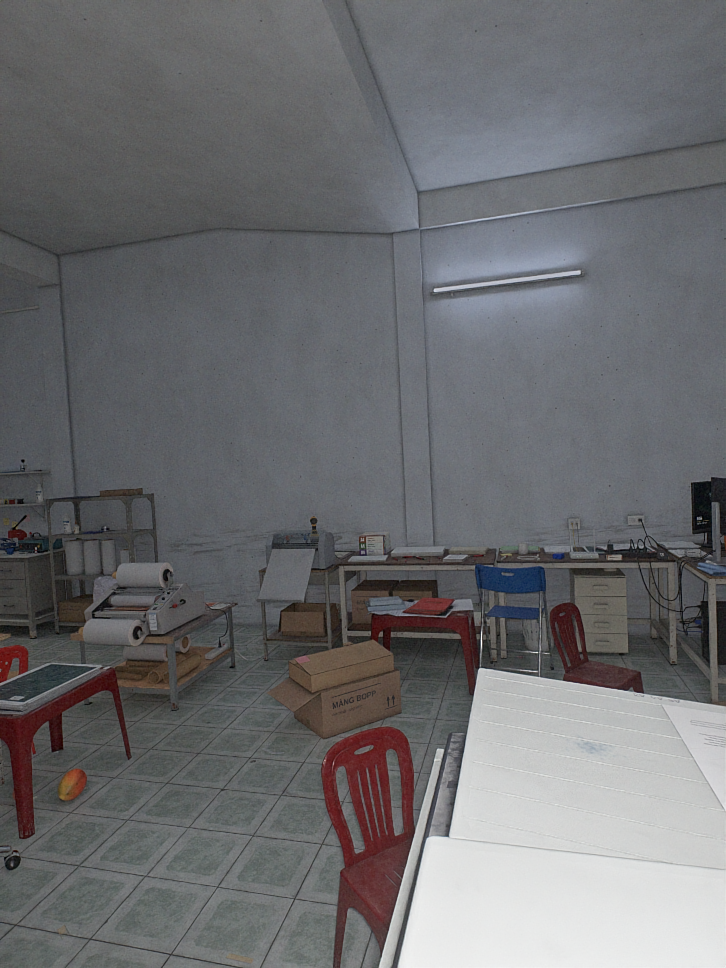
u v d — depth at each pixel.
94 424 6.006
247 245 5.468
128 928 1.965
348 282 5.243
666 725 0.692
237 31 2.708
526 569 3.805
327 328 5.317
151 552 5.920
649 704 0.749
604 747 0.628
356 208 4.636
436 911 0.367
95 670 2.962
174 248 5.662
